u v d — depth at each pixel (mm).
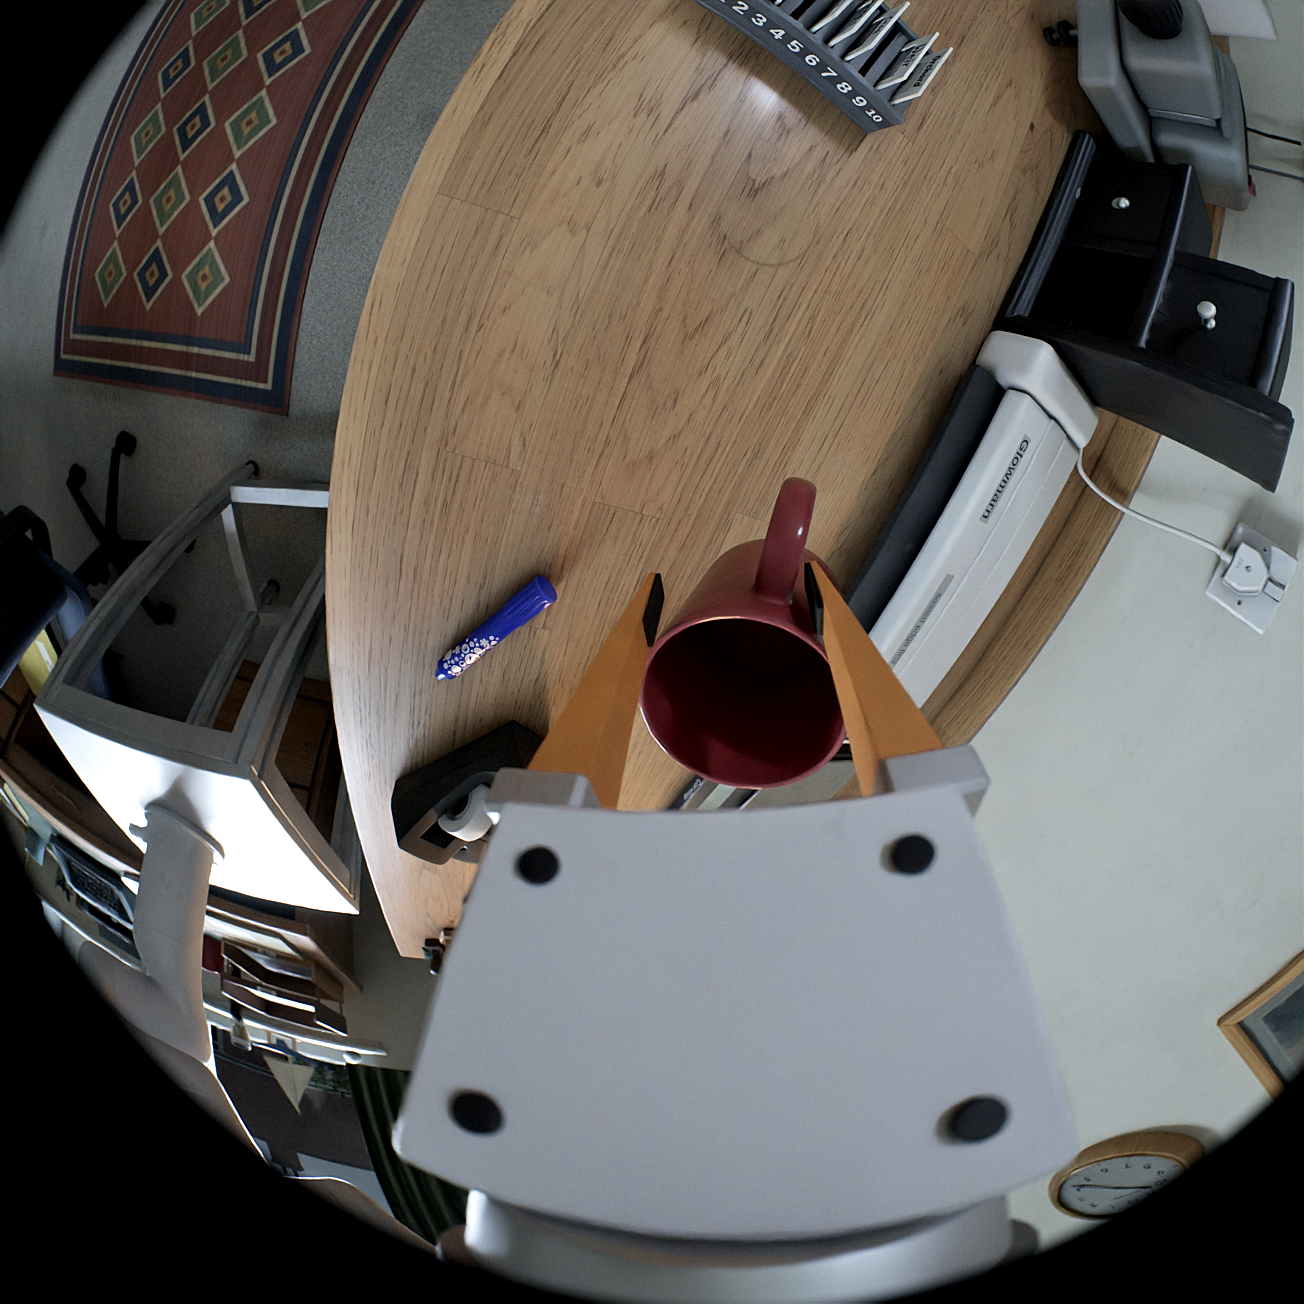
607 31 141
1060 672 470
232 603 763
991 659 539
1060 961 314
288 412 683
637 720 362
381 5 339
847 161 218
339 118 454
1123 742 376
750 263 231
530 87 146
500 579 262
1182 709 328
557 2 123
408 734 285
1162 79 133
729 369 257
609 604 300
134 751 154
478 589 259
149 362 439
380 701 264
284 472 729
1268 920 128
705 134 188
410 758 296
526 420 228
